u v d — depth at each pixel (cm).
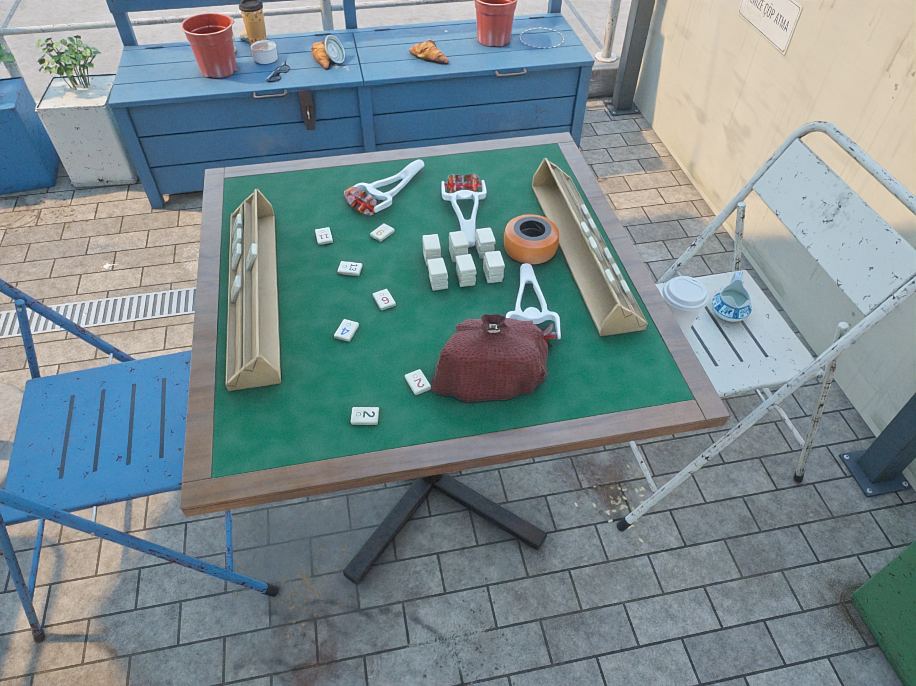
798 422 190.8
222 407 102.2
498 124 255.3
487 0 246.6
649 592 158.5
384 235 127.8
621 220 250.0
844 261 129.8
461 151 147.9
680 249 239.5
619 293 112.3
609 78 302.7
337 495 174.4
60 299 220.3
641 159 276.3
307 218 132.2
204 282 119.9
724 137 239.2
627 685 145.1
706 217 251.6
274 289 117.9
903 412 163.0
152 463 128.2
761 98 215.8
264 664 147.2
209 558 162.9
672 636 151.9
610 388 105.2
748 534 168.3
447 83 239.1
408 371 107.1
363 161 145.1
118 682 144.6
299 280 120.6
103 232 242.7
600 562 163.2
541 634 151.9
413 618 154.0
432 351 109.9
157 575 160.0
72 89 245.3
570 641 151.0
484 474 178.8
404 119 246.1
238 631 151.8
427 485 172.0
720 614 155.2
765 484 177.6
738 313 149.7
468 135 256.8
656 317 115.3
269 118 235.6
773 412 193.0
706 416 101.8
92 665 146.8
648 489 176.4
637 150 280.7
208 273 121.5
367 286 119.8
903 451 165.6
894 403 179.2
